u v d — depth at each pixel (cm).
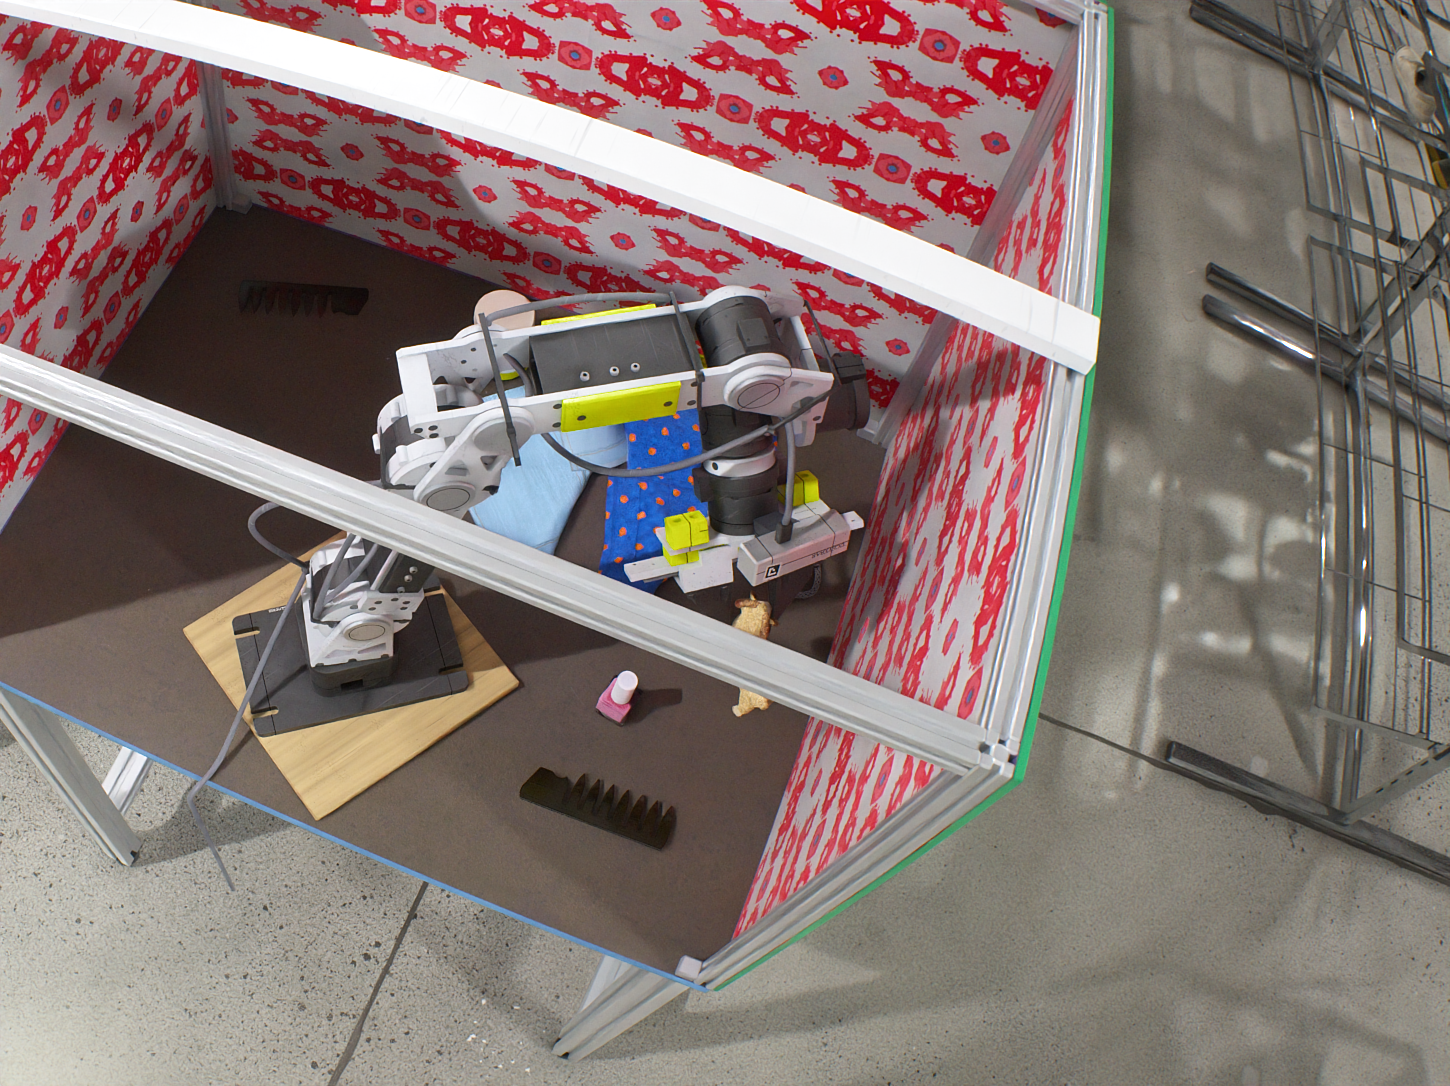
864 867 74.4
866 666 107.2
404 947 206.2
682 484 138.7
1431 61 175.3
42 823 217.2
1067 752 216.1
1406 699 215.1
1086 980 195.9
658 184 72.6
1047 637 60.5
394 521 64.6
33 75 110.6
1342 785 203.4
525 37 118.7
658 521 135.3
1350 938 192.7
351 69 77.4
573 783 125.3
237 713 126.3
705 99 115.2
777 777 124.6
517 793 125.0
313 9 127.2
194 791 126.0
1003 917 202.7
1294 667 220.8
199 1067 197.5
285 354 149.4
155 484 141.9
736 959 102.8
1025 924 201.8
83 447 144.4
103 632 134.0
